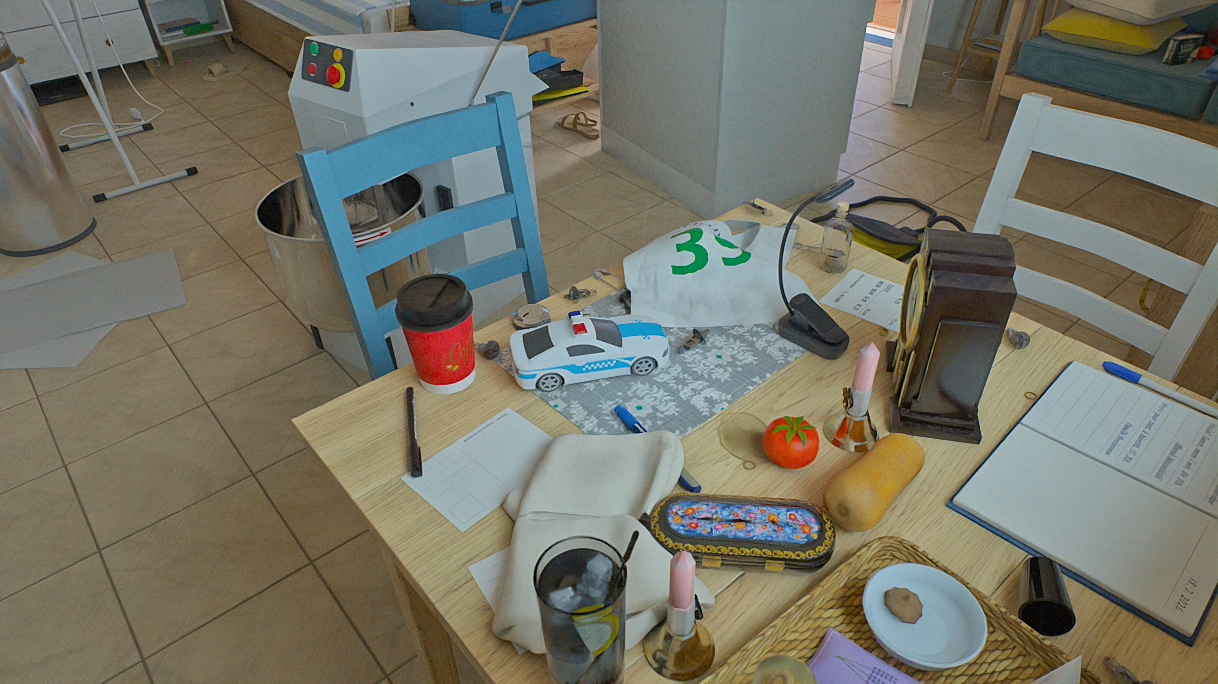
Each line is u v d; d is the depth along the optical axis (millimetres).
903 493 788
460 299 863
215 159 3285
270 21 3937
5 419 2027
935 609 668
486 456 842
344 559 1653
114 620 1550
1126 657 644
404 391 931
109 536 1716
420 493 802
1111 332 1300
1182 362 1234
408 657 1472
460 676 1439
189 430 1978
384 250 1300
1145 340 1257
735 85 2476
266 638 1510
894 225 2718
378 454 849
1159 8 2670
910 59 3435
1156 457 804
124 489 1824
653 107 2823
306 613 1552
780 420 815
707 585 708
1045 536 729
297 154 1178
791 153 2771
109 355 2232
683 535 716
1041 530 734
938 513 767
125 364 2198
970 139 3266
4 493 1824
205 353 2229
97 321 2352
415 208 1898
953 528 752
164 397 2081
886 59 4086
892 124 3409
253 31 4206
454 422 886
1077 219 1296
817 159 2860
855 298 1060
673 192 2899
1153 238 2605
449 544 751
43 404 2070
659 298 1062
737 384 924
